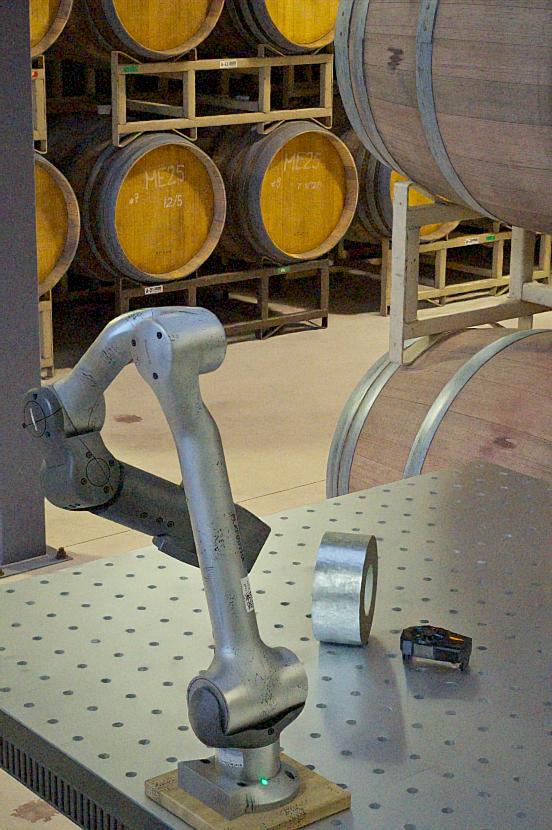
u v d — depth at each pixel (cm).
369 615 208.5
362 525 248.2
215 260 913.5
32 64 969.8
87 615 215.0
